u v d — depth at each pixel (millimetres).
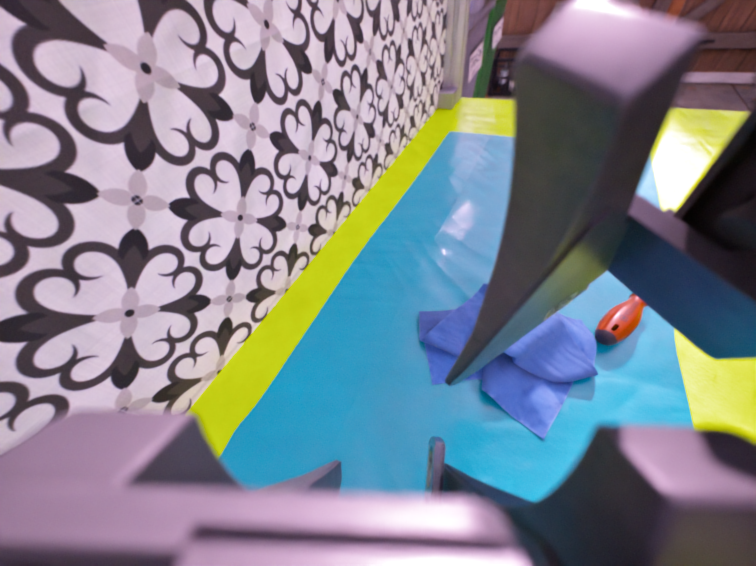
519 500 74
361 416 264
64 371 188
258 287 325
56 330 179
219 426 272
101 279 192
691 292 73
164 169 207
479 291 332
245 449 252
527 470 225
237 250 285
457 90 683
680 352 271
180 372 266
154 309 229
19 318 163
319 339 320
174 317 245
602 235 65
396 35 439
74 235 174
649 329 288
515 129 53
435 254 385
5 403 167
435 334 293
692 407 242
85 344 194
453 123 636
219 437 266
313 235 391
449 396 266
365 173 471
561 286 84
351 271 382
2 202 146
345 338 318
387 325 323
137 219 201
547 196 55
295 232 356
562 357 262
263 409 276
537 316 101
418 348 301
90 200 176
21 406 174
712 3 2001
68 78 154
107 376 212
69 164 164
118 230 193
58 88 152
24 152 148
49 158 156
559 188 51
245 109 251
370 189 503
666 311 93
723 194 69
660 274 79
